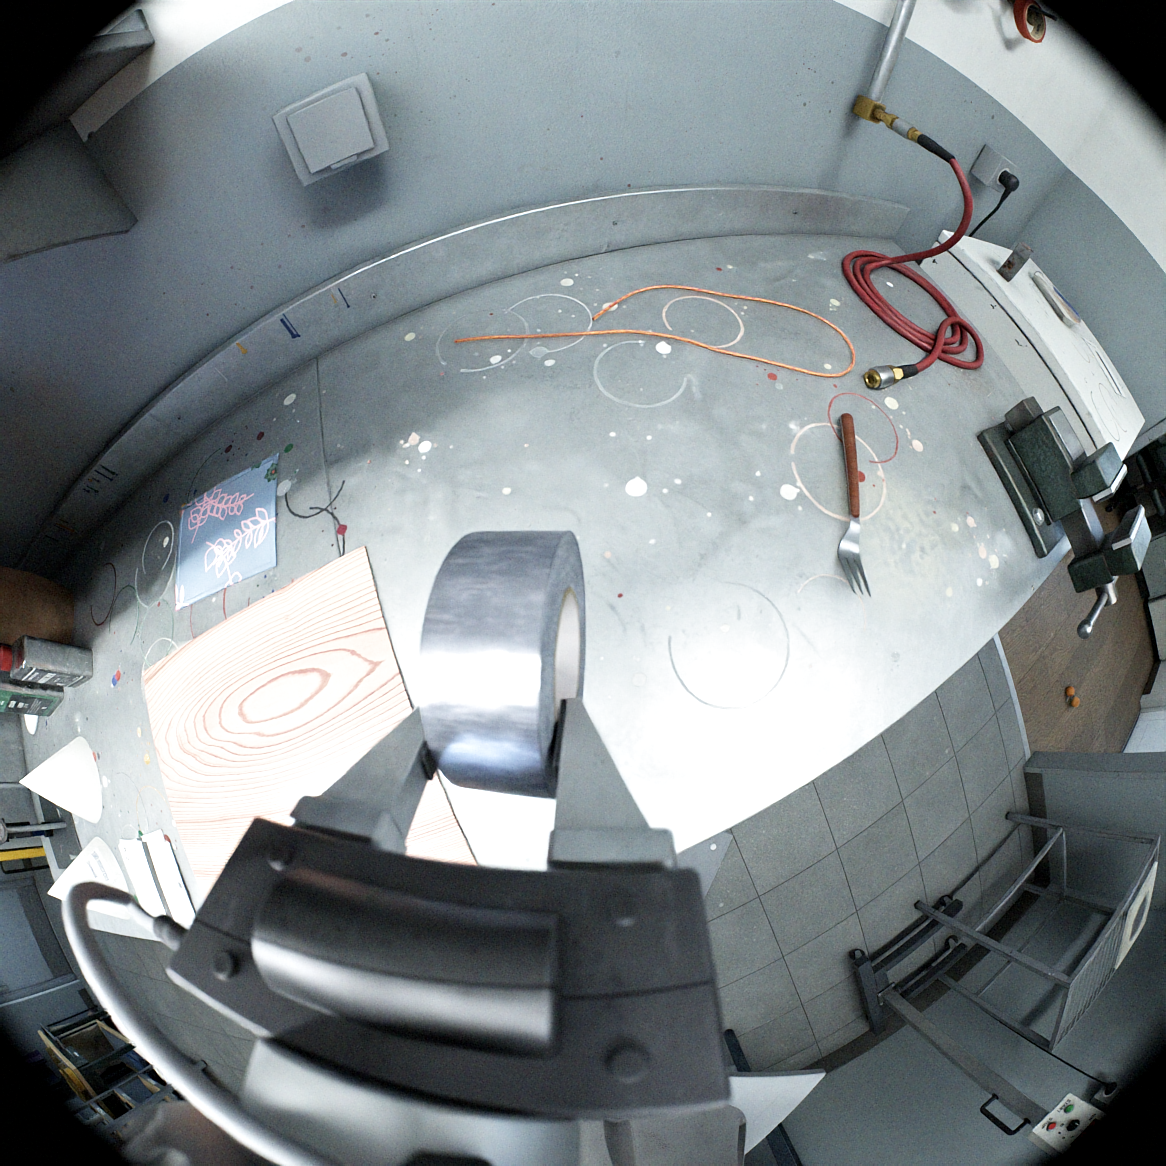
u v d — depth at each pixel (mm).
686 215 399
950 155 186
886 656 309
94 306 157
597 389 372
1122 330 309
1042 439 289
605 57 188
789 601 322
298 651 310
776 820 1073
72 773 229
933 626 314
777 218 424
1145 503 1221
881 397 377
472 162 277
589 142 291
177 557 334
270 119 133
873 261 444
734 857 1049
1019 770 1047
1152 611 1088
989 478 355
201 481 361
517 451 356
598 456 354
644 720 301
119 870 233
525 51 167
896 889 979
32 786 159
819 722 297
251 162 162
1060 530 321
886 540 335
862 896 984
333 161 187
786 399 371
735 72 210
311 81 119
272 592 326
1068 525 298
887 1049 648
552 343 388
